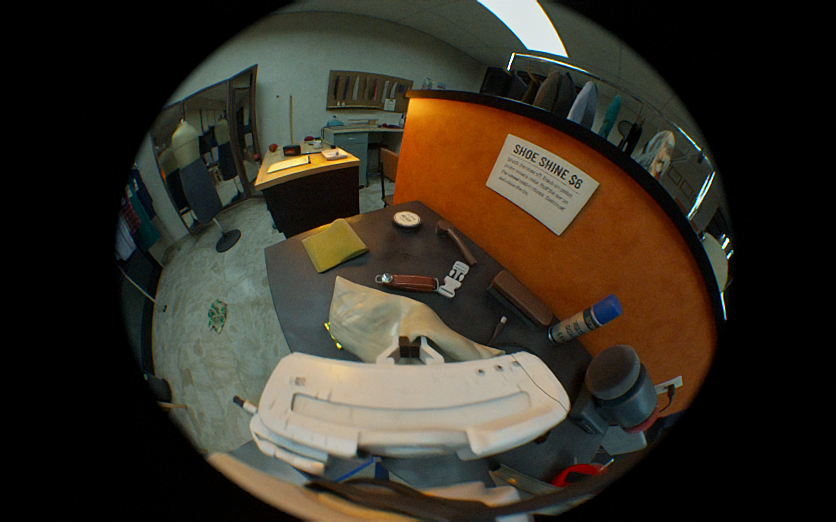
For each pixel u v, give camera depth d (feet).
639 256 0.474
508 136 0.820
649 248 0.404
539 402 0.192
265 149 3.771
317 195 2.074
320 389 0.225
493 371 0.306
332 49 1.782
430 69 4.496
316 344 0.678
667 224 0.262
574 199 0.715
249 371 1.691
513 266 1.282
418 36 2.389
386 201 3.839
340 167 1.958
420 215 1.591
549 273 1.048
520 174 0.909
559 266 0.967
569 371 0.753
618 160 0.378
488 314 1.009
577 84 2.469
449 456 0.380
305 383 0.227
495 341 0.886
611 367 0.392
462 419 0.196
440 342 0.459
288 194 1.733
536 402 0.196
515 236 1.163
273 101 2.443
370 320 0.726
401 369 0.319
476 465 0.328
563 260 0.929
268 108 2.539
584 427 0.357
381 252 1.184
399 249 1.237
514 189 0.995
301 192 1.858
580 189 0.659
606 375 0.383
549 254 1.000
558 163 0.687
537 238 1.030
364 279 1.009
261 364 1.930
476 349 0.495
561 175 0.710
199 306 1.836
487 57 3.732
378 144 6.117
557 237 0.910
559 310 1.061
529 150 0.777
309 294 0.850
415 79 4.804
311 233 1.166
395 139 6.306
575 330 0.748
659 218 0.303
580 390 0.601
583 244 0.778
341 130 4.130
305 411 0.166
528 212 0.996
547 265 1.041
